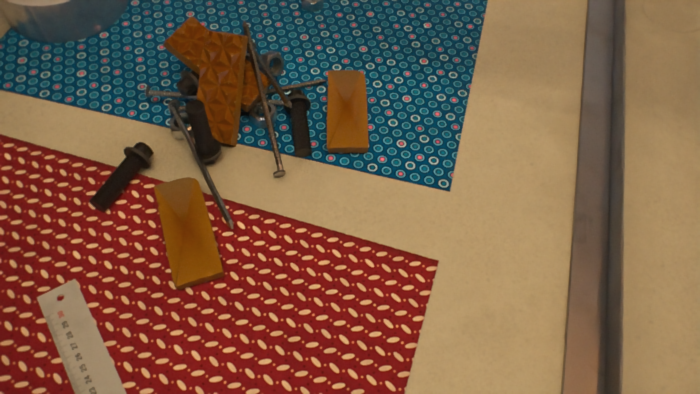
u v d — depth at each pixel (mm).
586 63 626
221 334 441
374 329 448
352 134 542
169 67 603
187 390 417
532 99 597
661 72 627
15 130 549
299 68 609
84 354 428
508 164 547
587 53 635
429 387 425
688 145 568
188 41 546
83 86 584
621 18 639
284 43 631
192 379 421
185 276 452
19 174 519
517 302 466
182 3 663
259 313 452
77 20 604
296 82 597
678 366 441
